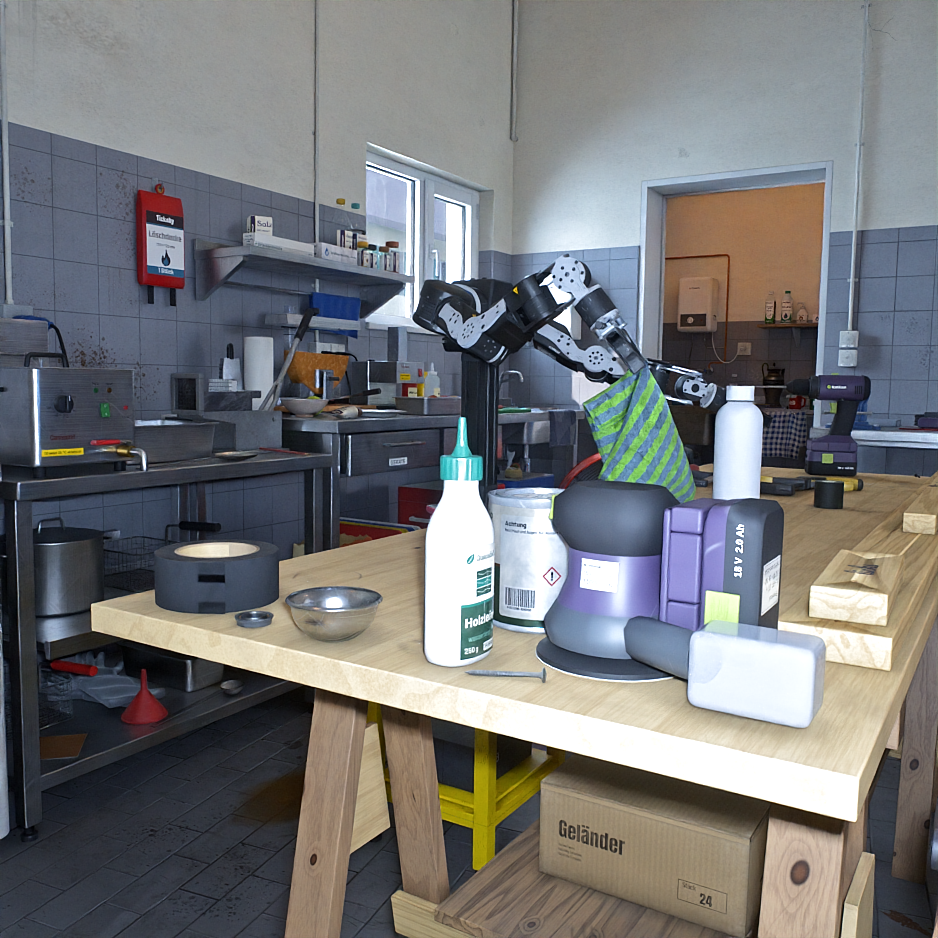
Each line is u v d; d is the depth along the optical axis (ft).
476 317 5.292
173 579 2.747
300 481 11.917
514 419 11.949
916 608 2.802
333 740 3.504
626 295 15.195
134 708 7.517
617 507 2.194
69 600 7.121
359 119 12.483
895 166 12.913
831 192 13.396
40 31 8.446
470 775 6.230
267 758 7.933
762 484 6.054
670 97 14.585
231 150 10.545
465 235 15.568
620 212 15.177
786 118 13.659
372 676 2.246
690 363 22.026
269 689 8.423
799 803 1.708
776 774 1.727
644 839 3.979
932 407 12.854
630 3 14.829
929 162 12.679
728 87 14.085
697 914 3.871
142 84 9.445
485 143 15.344
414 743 3.909
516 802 6.309
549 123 15.757
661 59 14.620
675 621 2.147
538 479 13.267
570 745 1.962
